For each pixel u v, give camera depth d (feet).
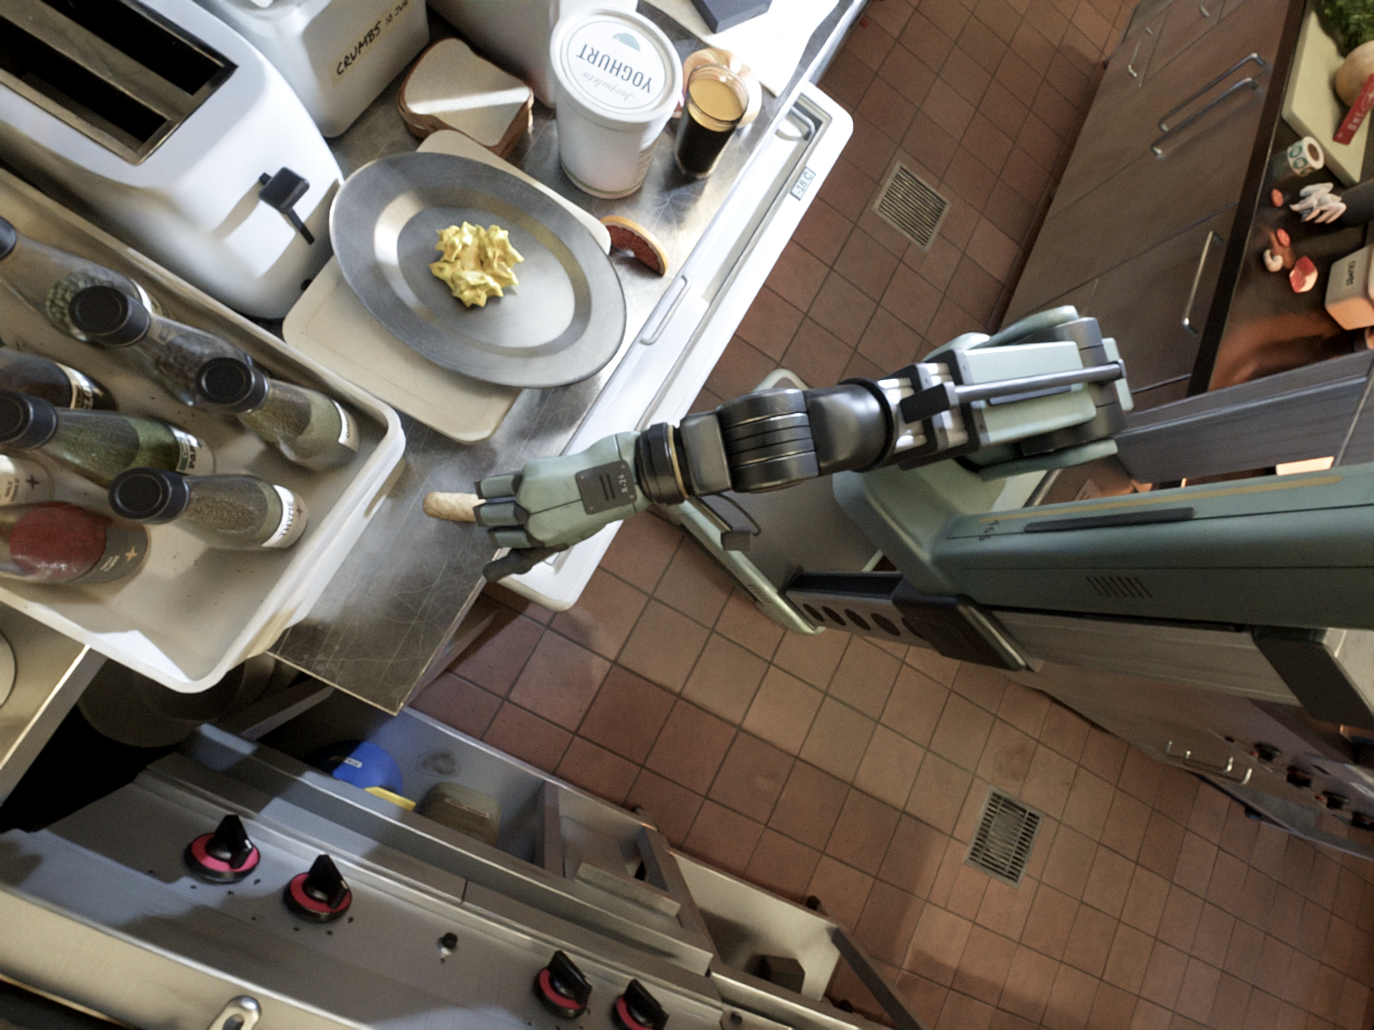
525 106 1.959
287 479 1.420
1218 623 1.530
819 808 5.253
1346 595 1.182
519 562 1.390
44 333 1.298
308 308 1.558
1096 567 1.701
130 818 1.859
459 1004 1.841
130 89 1.175
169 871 1.747
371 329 1.610
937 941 5.452
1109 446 2.014
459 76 1.897
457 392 1.660
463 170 1.666
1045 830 5.982
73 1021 1.322
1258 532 1.263
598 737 4.751
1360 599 1.165
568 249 1.746
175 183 1.189
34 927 1.340
